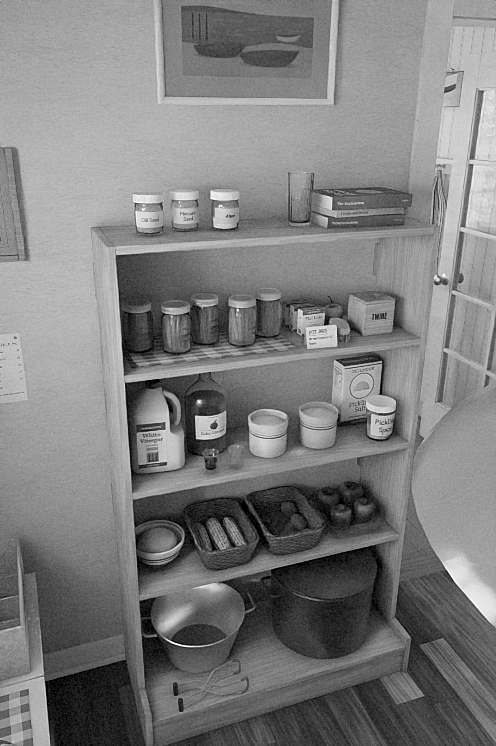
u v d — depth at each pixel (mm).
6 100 1569
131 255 1805
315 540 2037
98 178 1703
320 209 1780
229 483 2194
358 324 1911
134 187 1743
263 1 1682
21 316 1761
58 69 1584
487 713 2094
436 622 2455
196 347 1786
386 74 1873
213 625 2258
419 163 1993
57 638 2177
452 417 360
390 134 1943
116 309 1536
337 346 1812
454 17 1883
